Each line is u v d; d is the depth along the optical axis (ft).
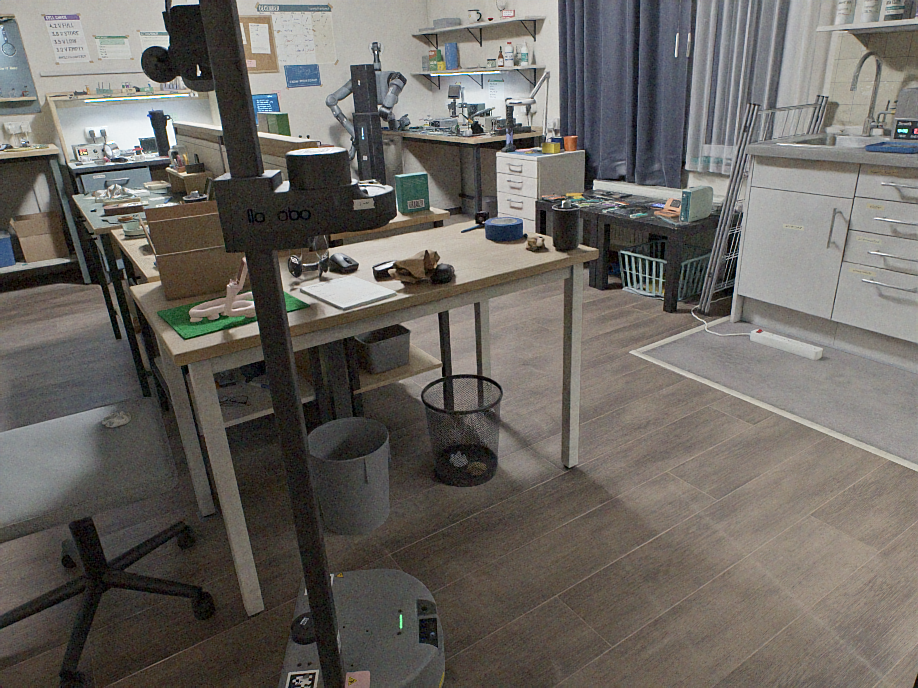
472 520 6.228
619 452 7.192
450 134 15.916
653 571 5.489
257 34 16.470
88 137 15.044
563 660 4.711
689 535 5.882
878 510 6.074
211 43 2.546
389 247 6.440
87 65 14.732
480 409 6.322
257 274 2.919
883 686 4.394
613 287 12.495
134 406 5.476
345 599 4.664
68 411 8.769
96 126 15.181
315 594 3.660
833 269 8.950
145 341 8.208
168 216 5.511
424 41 19.047
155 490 4.485
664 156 12.859
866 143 9.505
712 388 8.478
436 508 6.426
